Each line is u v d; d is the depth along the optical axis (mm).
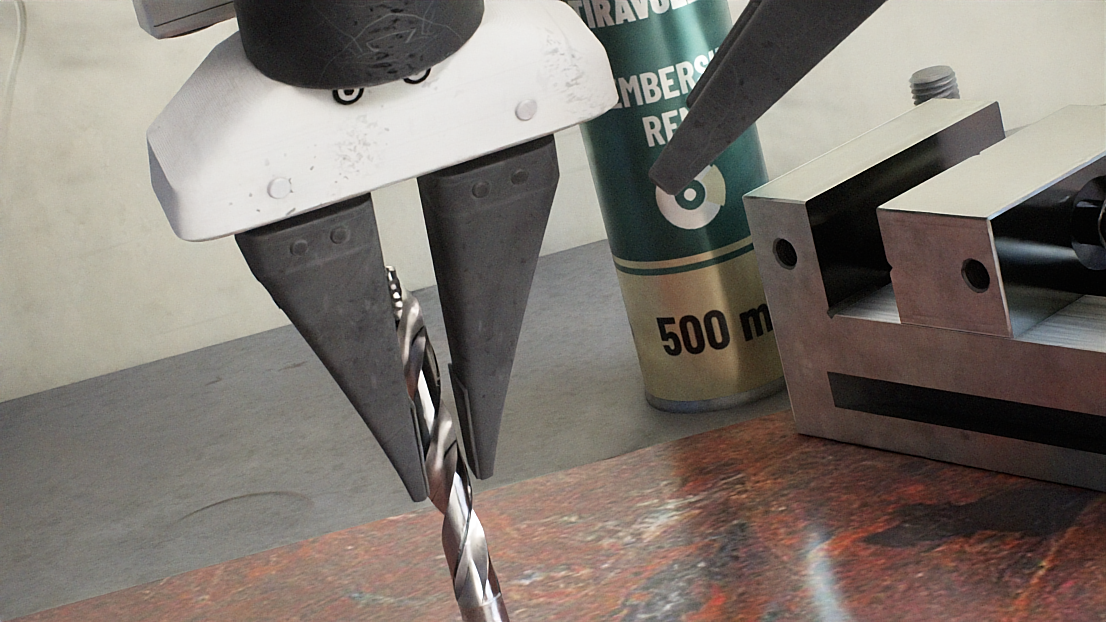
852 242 902
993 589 787
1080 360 815
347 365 688
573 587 865
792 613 807
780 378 992
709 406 990
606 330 1108
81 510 1065
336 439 1067
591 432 1002
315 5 611
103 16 1195
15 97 1203
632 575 863
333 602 904
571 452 988
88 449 1135
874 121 1237
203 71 651
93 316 1236
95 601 960
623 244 983
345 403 1106
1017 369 838
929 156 922
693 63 952
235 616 914
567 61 653
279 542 977
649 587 850
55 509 1074
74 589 985
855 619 792
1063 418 844
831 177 905
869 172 904
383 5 612
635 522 903
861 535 847
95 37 1198
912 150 917
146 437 1130
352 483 1015
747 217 913
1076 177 846
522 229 683
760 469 918
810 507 877
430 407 727
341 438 1066
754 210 909
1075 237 857
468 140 654
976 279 842
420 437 715
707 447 950
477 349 702
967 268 841
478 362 705
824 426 925
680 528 888
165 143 648
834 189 895
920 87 1104
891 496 869
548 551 898
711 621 816
